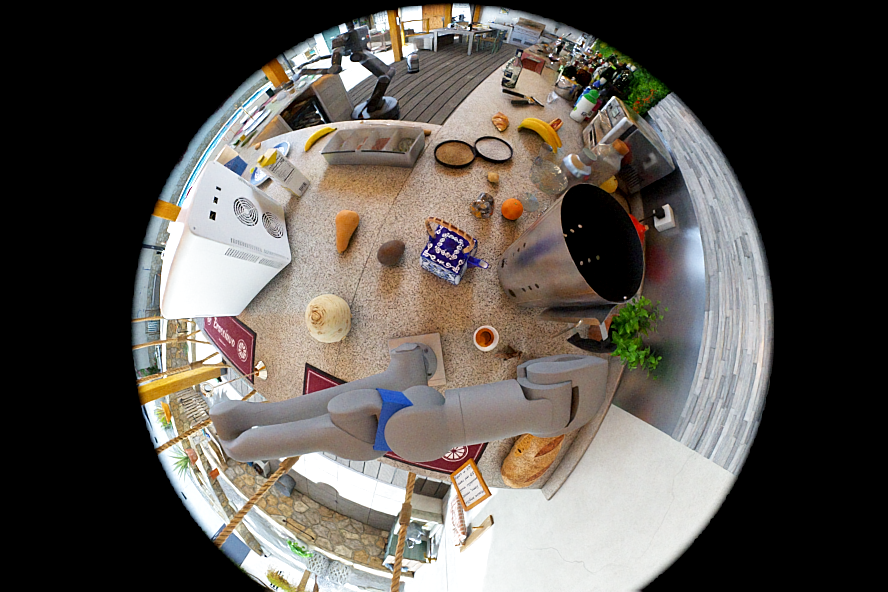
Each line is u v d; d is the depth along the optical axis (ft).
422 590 1.993
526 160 1.561
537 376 0.612
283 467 1.324
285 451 0.412
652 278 1.346
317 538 3.103
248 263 0.958
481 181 1.563
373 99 2.703
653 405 1.015
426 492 5.042
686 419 0.581
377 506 5.022
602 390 0.631
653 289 1.324
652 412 0.996
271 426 0.438
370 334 1.612
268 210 1.124
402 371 1.126
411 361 1.152
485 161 1.545
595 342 1.106
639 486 0.729
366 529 4.778
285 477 4.509
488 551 1.816
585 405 0.590
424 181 1.536
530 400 0.601
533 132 1.528
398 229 1.562
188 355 3.659
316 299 1.228
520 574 0.979
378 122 1.421
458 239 1.278
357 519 5.063
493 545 1.849
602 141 1.056
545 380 0.596
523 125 1.360
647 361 1.140
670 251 1.063
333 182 1.473
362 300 1.589
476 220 1.591
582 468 1.503
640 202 1.439
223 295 0.934
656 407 0.972
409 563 3.137
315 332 1.221
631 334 1.297
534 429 0.569
